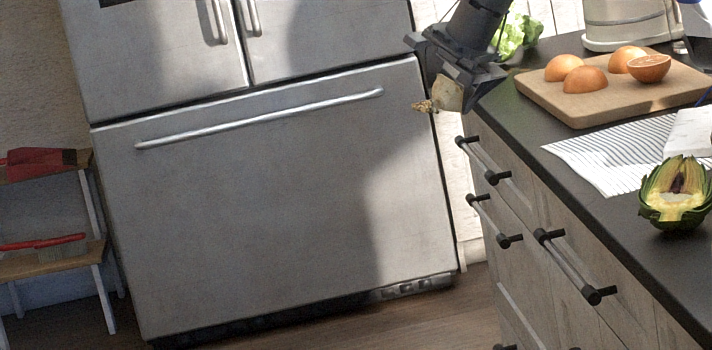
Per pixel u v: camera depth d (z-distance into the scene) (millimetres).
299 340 4236
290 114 4076
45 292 4950
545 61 2789
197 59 4073
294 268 4248
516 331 2888
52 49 4775
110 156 4108
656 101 2307
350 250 4255
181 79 4081
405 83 4157
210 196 4169
